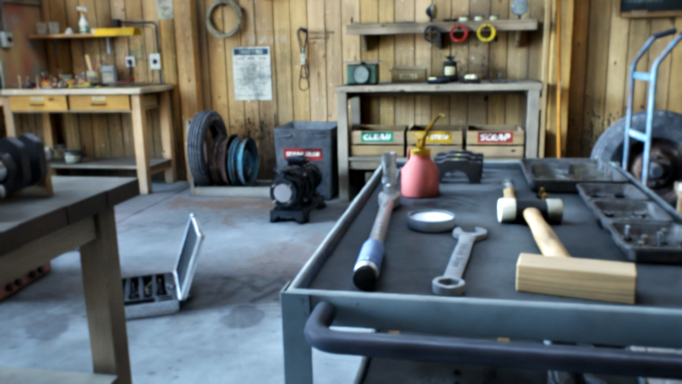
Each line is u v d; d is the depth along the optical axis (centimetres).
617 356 58.4
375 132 459.1
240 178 495.1
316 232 394.7
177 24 522.2
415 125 491.1
